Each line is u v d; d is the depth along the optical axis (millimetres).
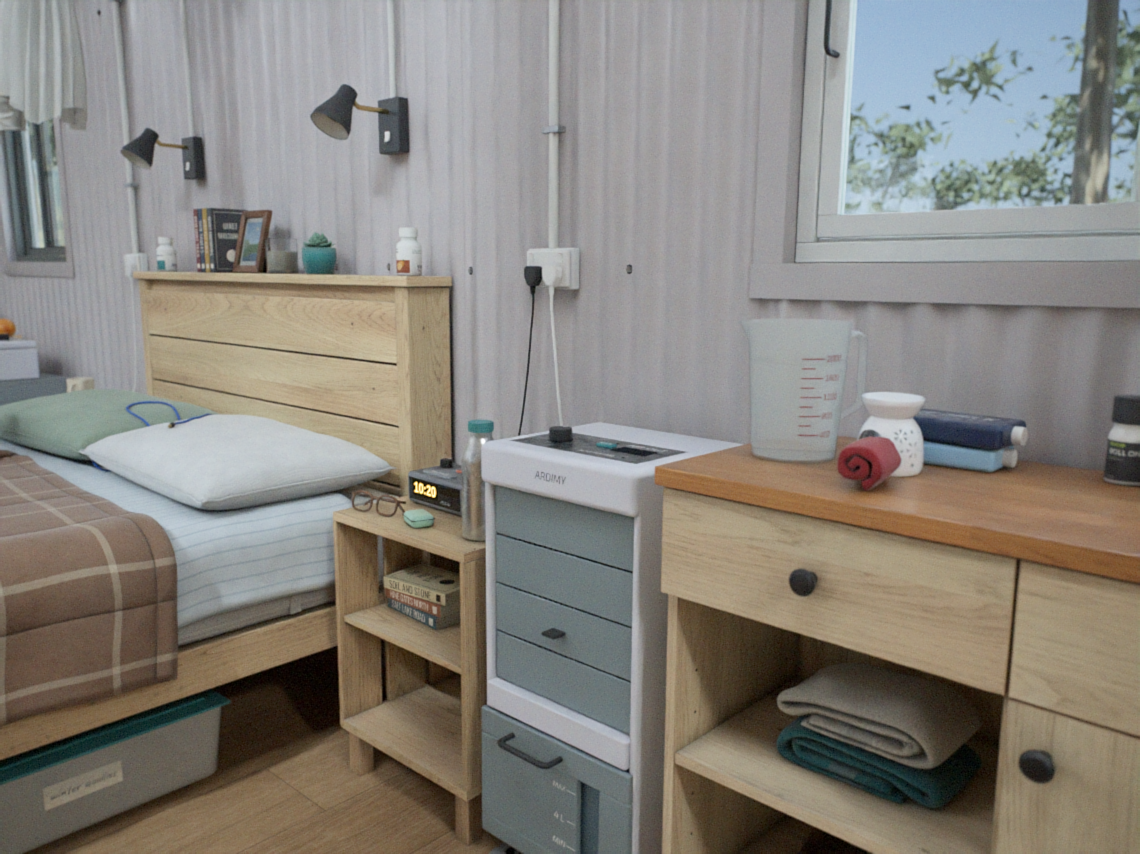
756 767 1268
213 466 1812
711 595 1199
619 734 1392
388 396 2076
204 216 2549
